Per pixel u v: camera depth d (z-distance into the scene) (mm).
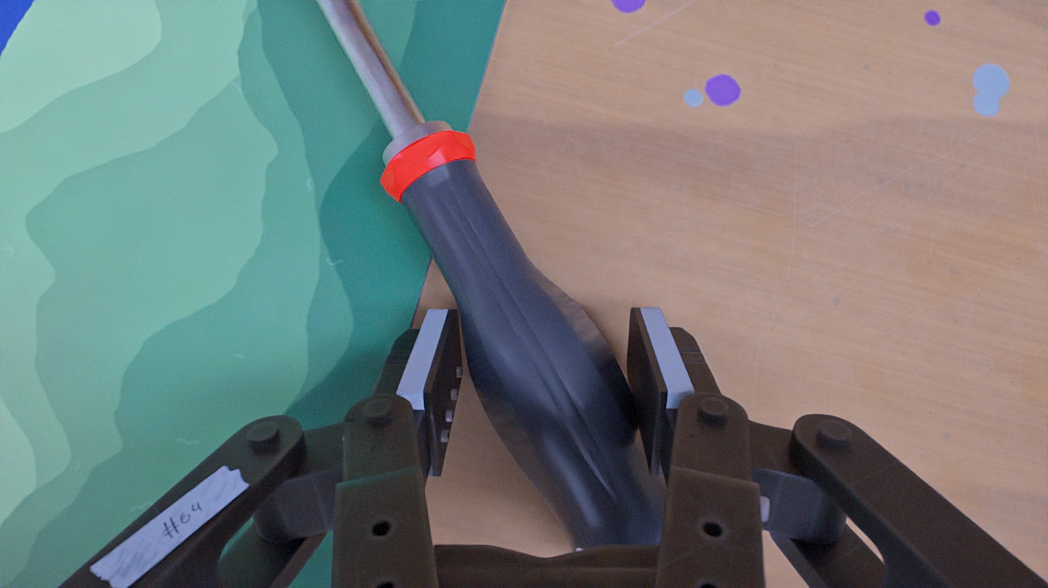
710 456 87
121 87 153
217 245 149
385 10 158
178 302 147
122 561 72
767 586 148
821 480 86
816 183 161
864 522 78
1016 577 67
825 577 89
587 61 163
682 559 65
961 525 74
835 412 154
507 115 160
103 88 153
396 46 157
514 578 70
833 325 157
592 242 157
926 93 165
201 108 153
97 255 148
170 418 144
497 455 150
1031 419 156
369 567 65
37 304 146
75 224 149
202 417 145
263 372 146
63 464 142
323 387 146
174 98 153
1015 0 169
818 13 167
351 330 148
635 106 162
